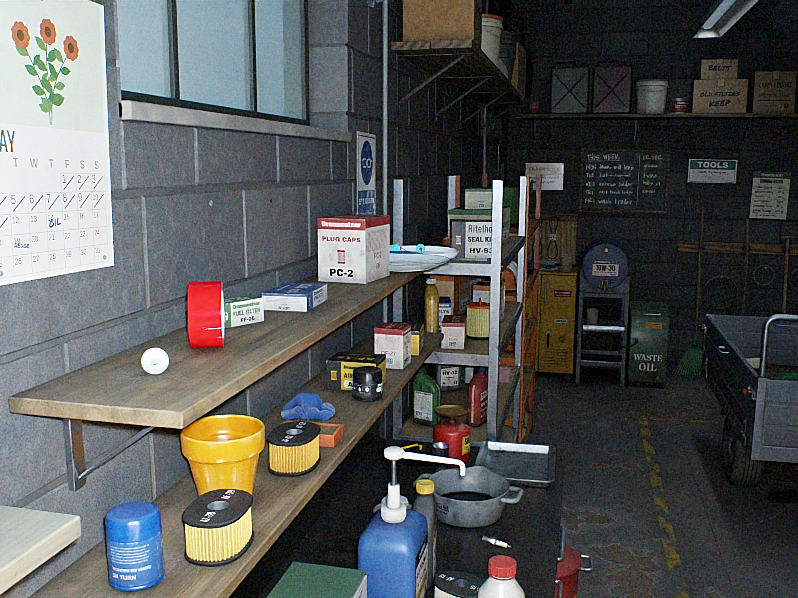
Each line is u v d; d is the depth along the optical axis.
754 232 6.716
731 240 6.776
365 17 2.484
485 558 1.950
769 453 3.670
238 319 1.423
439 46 2.744
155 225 1.318
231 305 1.407
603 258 6.470
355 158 2.448
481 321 3.123
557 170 7.012
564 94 6.656
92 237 1.140
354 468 2.506
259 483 1.414
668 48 6.629
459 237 2.978
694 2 6.521
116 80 1.187
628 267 6.425
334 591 1.469
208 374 1.094
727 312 6.880
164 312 1.360
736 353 4.157
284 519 1.275
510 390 3.633
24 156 0.992
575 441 5.313
